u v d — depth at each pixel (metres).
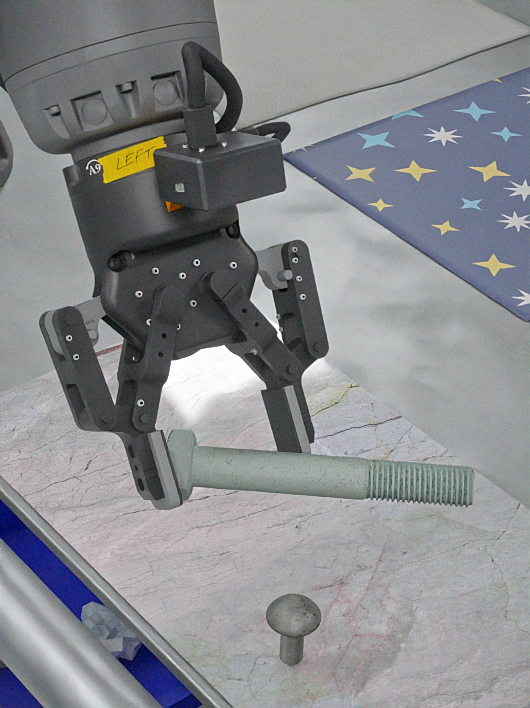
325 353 0.762
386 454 1.057
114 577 0.955
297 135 1.416
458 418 1.093
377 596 0.949
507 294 1.218
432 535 0.994
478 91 1.496
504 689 0.893
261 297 1.205
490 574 0.967
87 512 1.001
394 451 1.060
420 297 1.213
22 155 1.370
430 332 1.175
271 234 1.279
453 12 1.639
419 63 1.540
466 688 0.893
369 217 1.306
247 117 1.438
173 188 0.668
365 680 0.895
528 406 1.107
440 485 0.733
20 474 1.028
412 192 1.339
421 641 0.921
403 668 0.903
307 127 1.429
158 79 0.694
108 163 0.699
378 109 1.461
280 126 0.769
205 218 0.707
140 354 0.741
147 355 0.712
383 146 1.403
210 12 0.715
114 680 0.889
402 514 1.009
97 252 0.716
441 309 1.200
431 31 1.600
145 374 0.711
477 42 1.582
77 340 0.701
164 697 1.742
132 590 0.946
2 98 1.454
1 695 2.092
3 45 0.701
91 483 1.023
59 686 0.894
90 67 0.681
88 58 0.680
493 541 0.991
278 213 1.306
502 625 0.933
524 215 1.315
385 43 1.574
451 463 1.051
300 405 0.759
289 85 1.493
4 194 1.316
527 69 1.537
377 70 1.524
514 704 0.884
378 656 0.910
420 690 0.890
